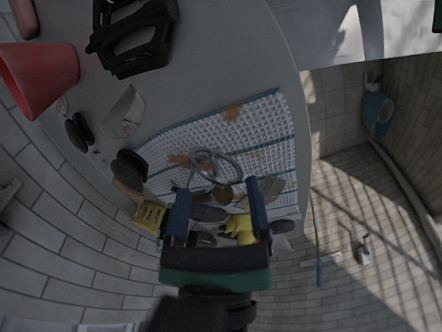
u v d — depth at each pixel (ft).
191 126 0.502
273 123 0.448
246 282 0.169
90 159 0.841
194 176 0.718
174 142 0.567
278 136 0.481
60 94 0.257
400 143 1.346
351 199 2.382
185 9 0.202
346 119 2.731
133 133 0.568
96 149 0.714
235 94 0.406
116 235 0.913
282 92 0.371
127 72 0.330
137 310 0.552
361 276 0.908
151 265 1.090
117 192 1.085
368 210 1.807
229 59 0.325
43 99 0.165
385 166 1.988
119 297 0.519
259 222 0.294
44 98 0.168
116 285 0.586
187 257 0.241
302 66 0.435
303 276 1.799
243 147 0.543
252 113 0.436
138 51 0.245
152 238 1.309
